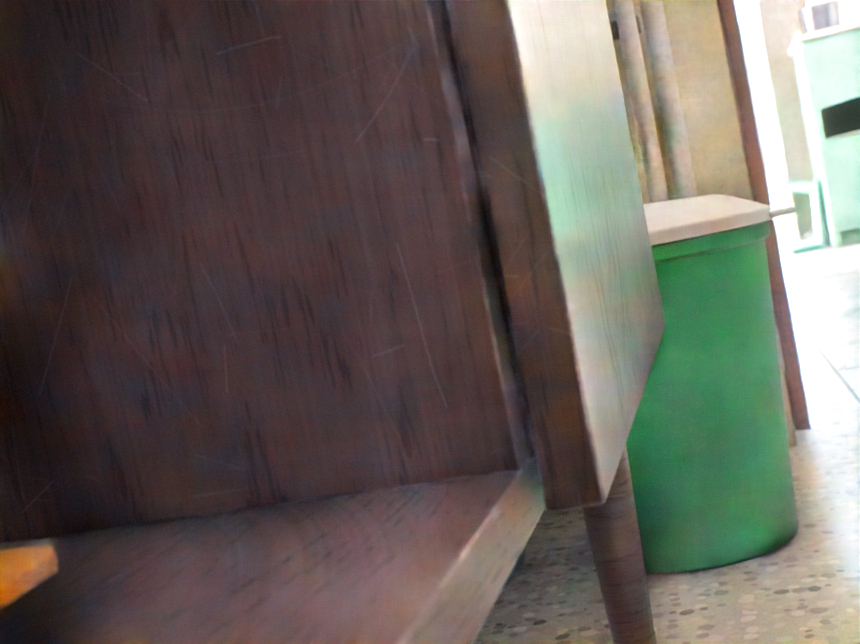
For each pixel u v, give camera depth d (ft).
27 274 0.982
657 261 2.587
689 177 3.547
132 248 0.953
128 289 0.959
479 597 0.696
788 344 3.804
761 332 2.716
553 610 2.636
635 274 1.684
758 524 2.709
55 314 0.980
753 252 2.702
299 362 0.927
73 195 0.961
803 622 2.261
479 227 0.901
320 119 0.897
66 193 0.963
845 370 5.129
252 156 0.916
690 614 2.432
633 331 1.465
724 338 2.643
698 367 2.633
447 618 0.622
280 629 0.599
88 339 0.974
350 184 0.897
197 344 0.948
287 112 0.903
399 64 0.875
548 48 1.088
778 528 2.748
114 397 0.975
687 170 3.544
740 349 2.665
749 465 2.690
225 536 0.865
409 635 0.555
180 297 0.947
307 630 0.588
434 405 0.902
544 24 1.092
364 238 0.900
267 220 0.919
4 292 0.990
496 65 0.888
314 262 0.913
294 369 0.929
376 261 0.900
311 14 0.889
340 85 0.890
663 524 2.706
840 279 9.845
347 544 0.760
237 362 0.941
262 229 0.921
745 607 2.408
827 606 2.321
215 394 0.950
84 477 0.992
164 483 0.972
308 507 0.914
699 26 3.743
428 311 0.894
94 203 0.957
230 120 0.917
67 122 0.954
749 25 15.458
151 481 0.975
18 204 0.976
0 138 0.972
